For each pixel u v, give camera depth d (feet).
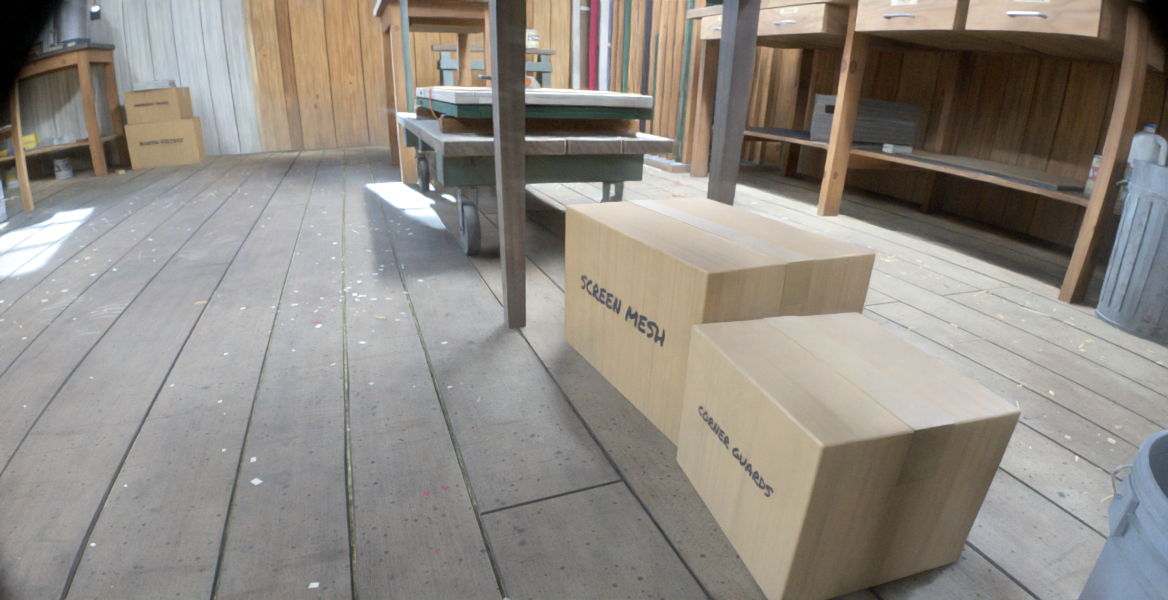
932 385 1.819
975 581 1.903
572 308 3.418
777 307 2.418
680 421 2.528
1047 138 7.081
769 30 7.634
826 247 2.603
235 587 1.755
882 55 9.339
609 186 5.471
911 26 5.616
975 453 1.708
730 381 1.946
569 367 3.289
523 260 3.592
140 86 10.082
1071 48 4.902
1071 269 4.773
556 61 14.388
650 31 11.449
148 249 5.267
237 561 1.856
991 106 7.743
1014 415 1.685
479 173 4.836
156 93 10.303
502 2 2.889
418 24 8.217
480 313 3.983
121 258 5.019
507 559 1.949
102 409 2.643
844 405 1.680
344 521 2.075
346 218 6.520
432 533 2.050
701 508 2.232
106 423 2.535
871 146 7.832
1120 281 4.258
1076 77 6.524
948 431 1.612
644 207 3.260
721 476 2.079
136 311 3.816
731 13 3.456
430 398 2.913
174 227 6.081
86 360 3.109
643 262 2.577
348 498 2.205
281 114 12.465
